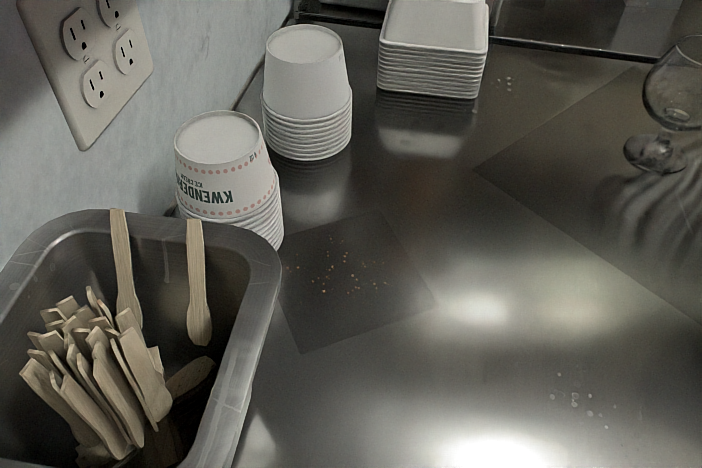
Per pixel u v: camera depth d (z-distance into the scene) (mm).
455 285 512
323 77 561
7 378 312
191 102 580
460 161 628
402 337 475
